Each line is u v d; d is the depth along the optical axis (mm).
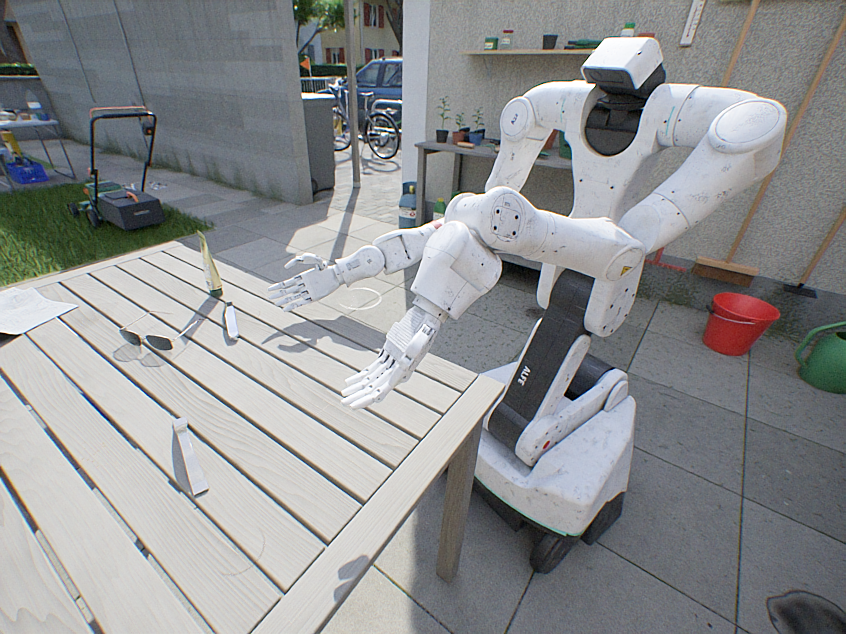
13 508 572
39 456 648
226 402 766
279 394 786
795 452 1615
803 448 1633
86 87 6420
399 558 1237
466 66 2856
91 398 765
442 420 731
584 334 1058
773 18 1902
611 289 931
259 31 3677
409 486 614
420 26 2937
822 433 1704
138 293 1114
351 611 1112
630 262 707
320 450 668
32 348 891
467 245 529
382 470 637
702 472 1525
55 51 6569
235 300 1091
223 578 499
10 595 478
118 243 3249
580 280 1022
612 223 723
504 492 1141
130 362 856
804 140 2005
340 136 8302
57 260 2915
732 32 2001
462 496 949
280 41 3575
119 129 6322
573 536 1077
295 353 894
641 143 765
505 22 2592
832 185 2010
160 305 1061
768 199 2177
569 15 2373
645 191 2509
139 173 5517
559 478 1051
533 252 614
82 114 6972
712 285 2496
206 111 4699
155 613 466
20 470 625
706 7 2020
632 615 1117
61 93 7154
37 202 4180
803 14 1843
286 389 793
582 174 887
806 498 1439
